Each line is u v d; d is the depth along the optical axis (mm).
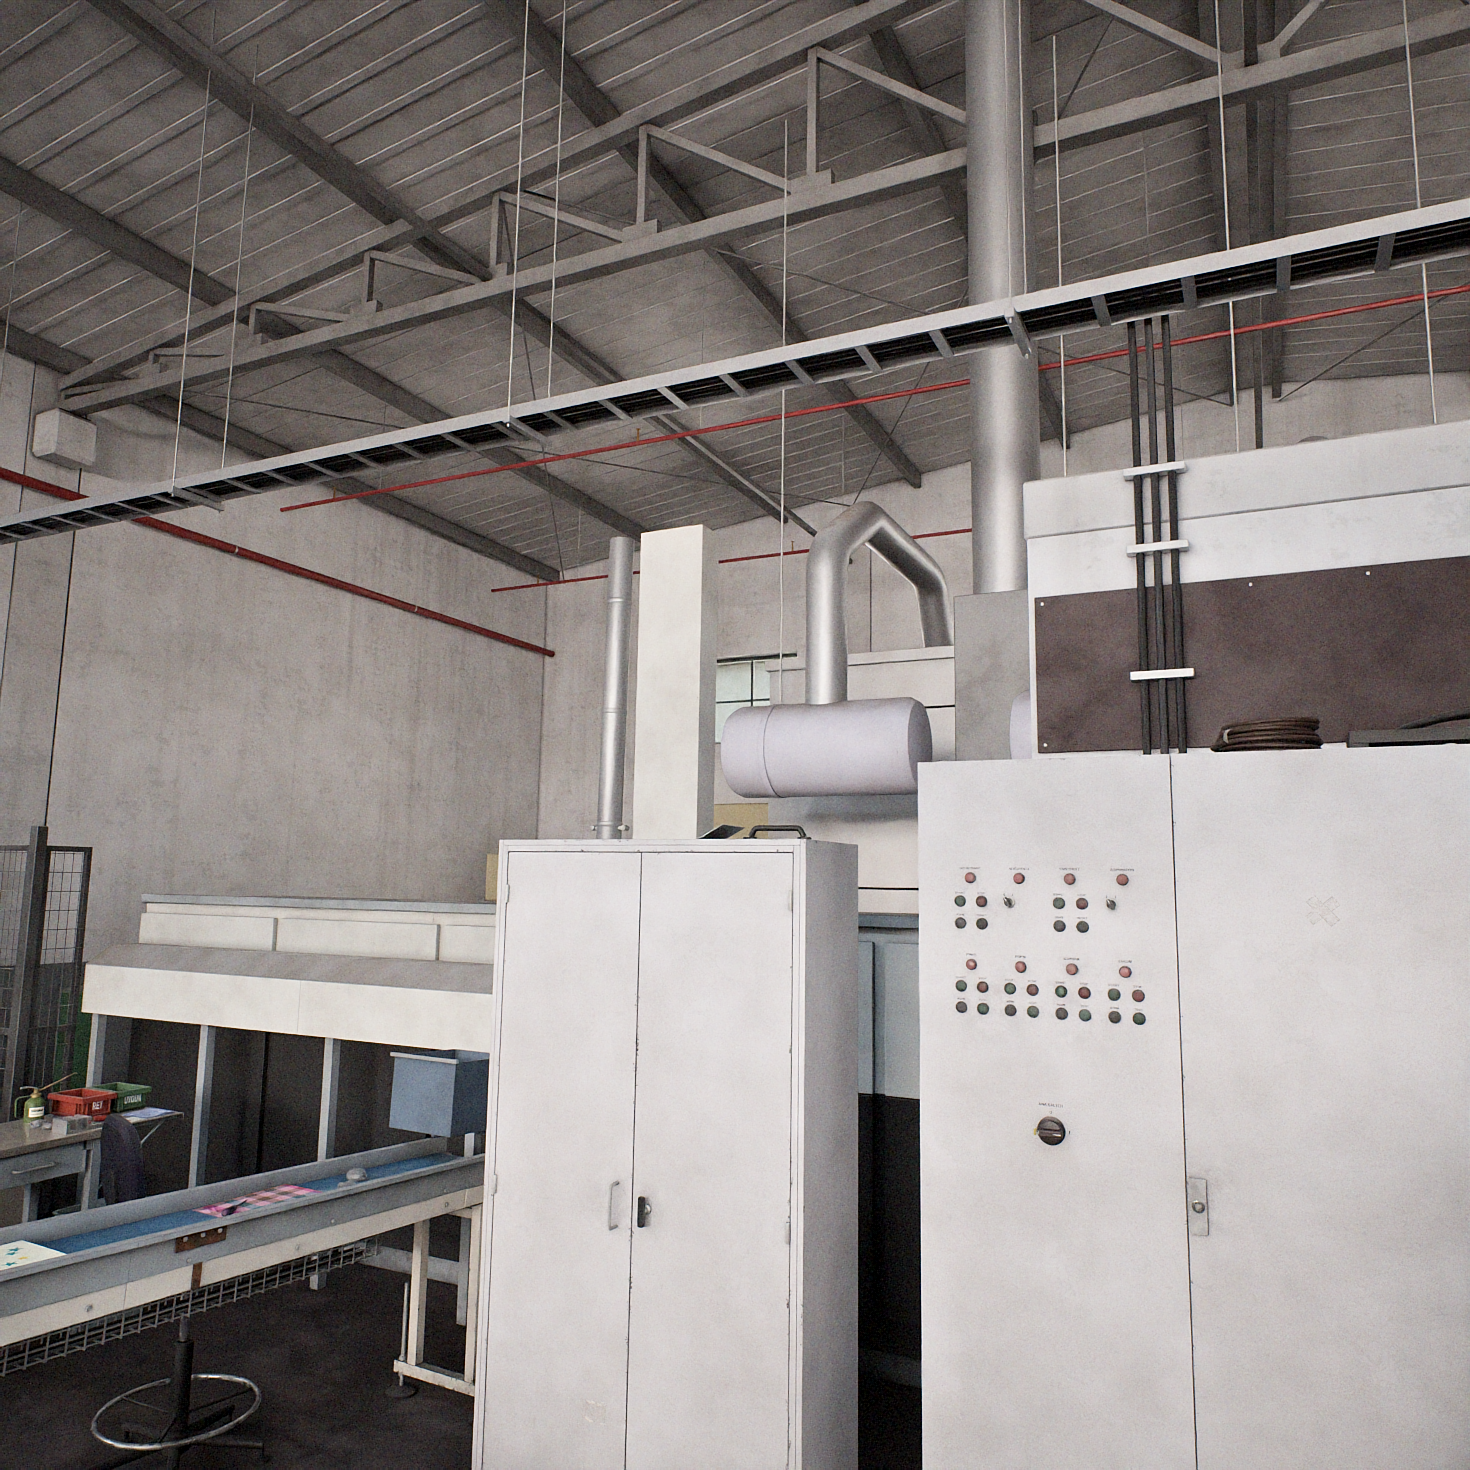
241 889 9385
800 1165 2668
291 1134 5482
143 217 6723
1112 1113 2633
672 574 4747
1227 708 3243
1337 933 2475
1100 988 2681
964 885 2859
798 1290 2631
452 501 11258
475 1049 4691
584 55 5804
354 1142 5298
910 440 10814
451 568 12028
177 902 6048
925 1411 2735
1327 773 2524
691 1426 2707
